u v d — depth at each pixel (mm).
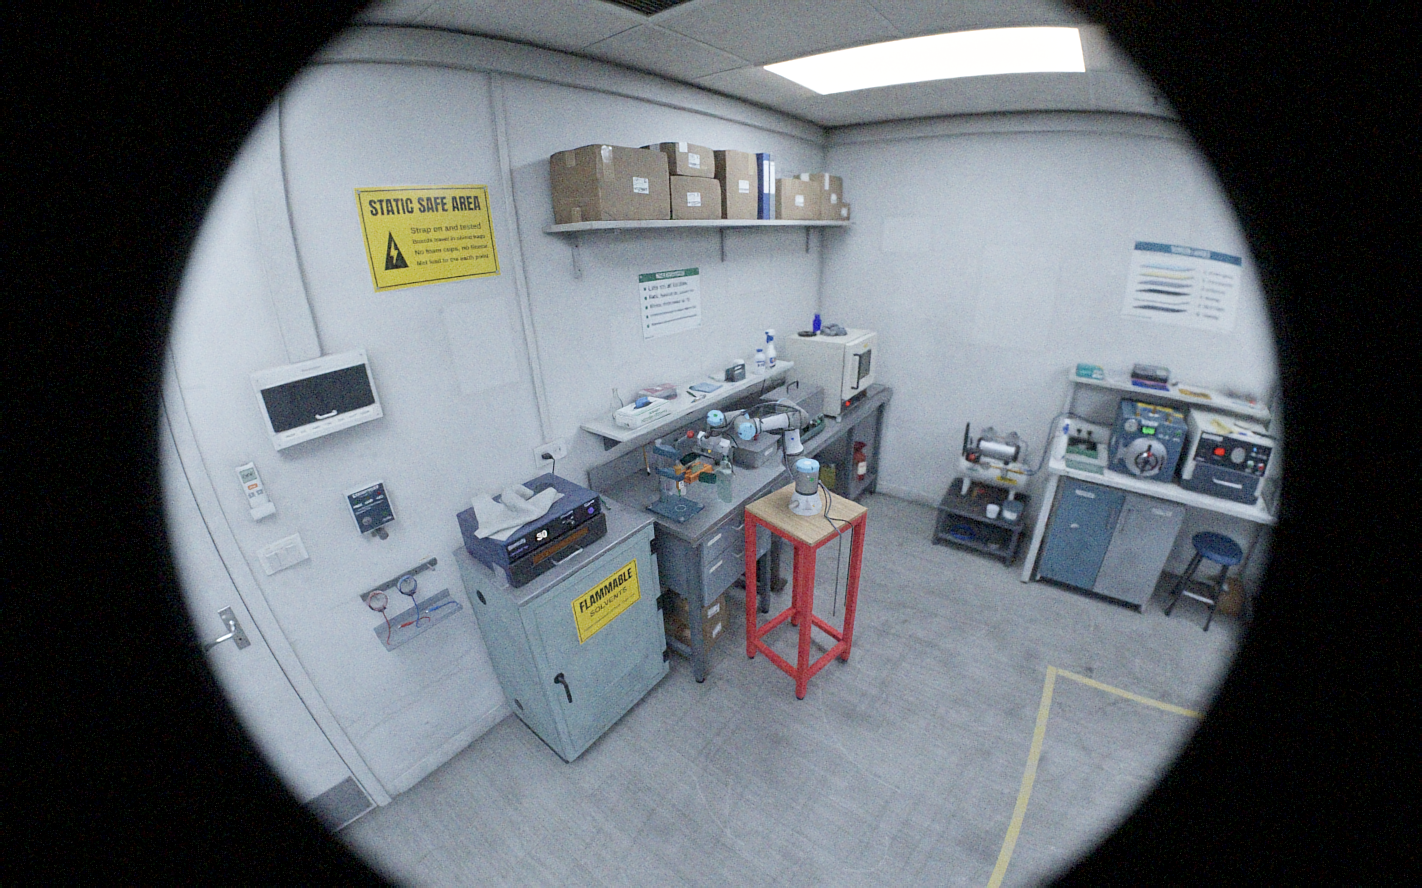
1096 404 2688
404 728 1657
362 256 1276
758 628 2511
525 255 1688
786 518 1905
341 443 1340
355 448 1376
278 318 1120
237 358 1079
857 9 1298
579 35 1439
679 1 1241
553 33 1400
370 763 1557
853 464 3526
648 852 1521
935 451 3405
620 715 1953
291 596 1288
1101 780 1592
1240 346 2117
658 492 2148
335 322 1260
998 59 1614
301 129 1054
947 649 2315
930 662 2249
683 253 2325
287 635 1288
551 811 1650
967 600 2624
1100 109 2124
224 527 1104
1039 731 1849
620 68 1743
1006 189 2603
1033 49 1457
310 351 1194
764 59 1764
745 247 2708
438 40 1224
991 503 2989
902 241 3063
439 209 1412
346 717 1469
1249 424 2003
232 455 1110
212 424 1055
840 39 1549
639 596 1885
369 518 1410
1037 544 2599
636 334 2199
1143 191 2193
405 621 1595
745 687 2175
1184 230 2130
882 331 3349
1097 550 2431
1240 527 2341
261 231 1028
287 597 1278
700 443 1980
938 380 3228
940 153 2743
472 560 1624
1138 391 2315
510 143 1538
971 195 2727
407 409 1481
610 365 2117
